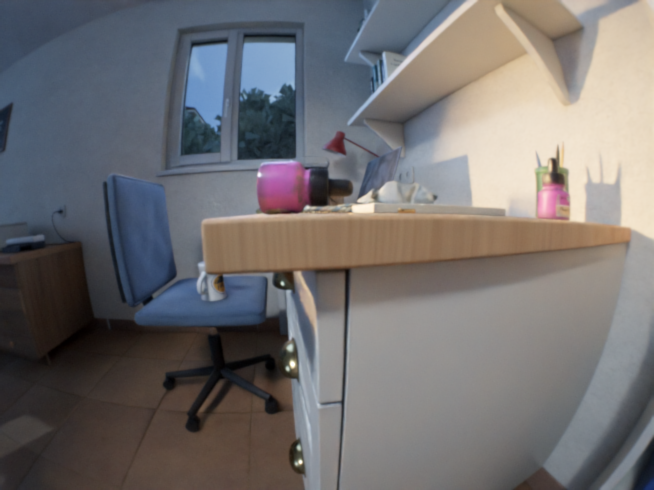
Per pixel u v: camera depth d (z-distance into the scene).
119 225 0.629
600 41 0.171
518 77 0.455
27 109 0.960
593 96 0.258
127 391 0.829
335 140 1.269
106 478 0.386
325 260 0.131
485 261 0.162
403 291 0.153
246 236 0.122
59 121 1.081
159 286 0.865
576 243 0.176
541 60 0.298
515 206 0.567
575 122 0.330
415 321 0.158
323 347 0.150
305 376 0.233
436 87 0.724
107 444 0.519
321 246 0.129
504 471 0.256
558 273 0.187
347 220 0.130
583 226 0.176
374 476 0.182
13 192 1.048
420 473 0.195
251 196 1.434
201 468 0.544
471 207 0.301
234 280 1.011
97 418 0.618
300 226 0.126
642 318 0.195
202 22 1.183
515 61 0.443
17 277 0.673
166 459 0.545
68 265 1.107
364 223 0.131
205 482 0.495
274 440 0.701
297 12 1.281
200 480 0.498
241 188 1.417
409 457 0.185
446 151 0.851
